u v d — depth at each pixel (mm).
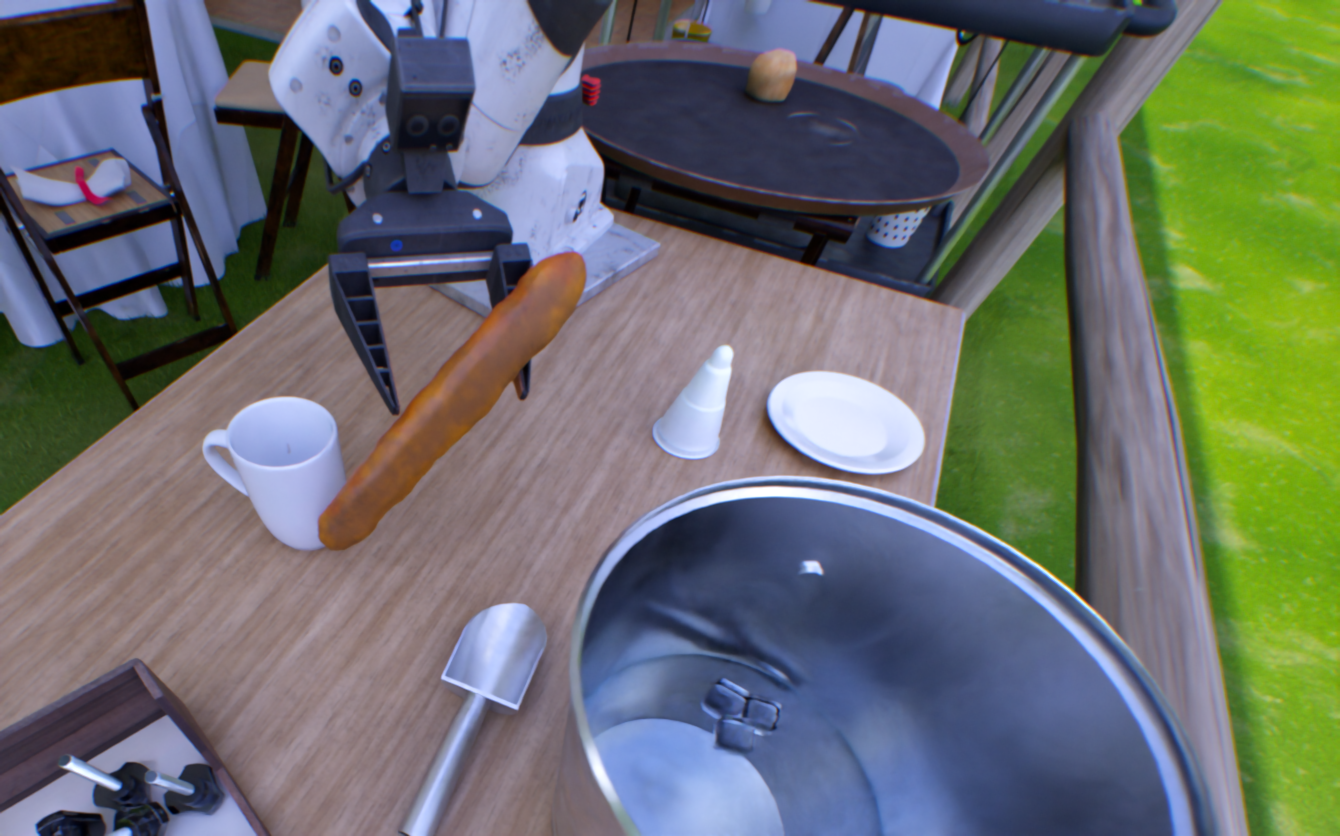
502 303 327
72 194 1339
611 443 543
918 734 258
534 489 509
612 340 625
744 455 543
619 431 552
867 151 790
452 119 295
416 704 401
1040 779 209
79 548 455
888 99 874
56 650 410
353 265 334
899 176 755
